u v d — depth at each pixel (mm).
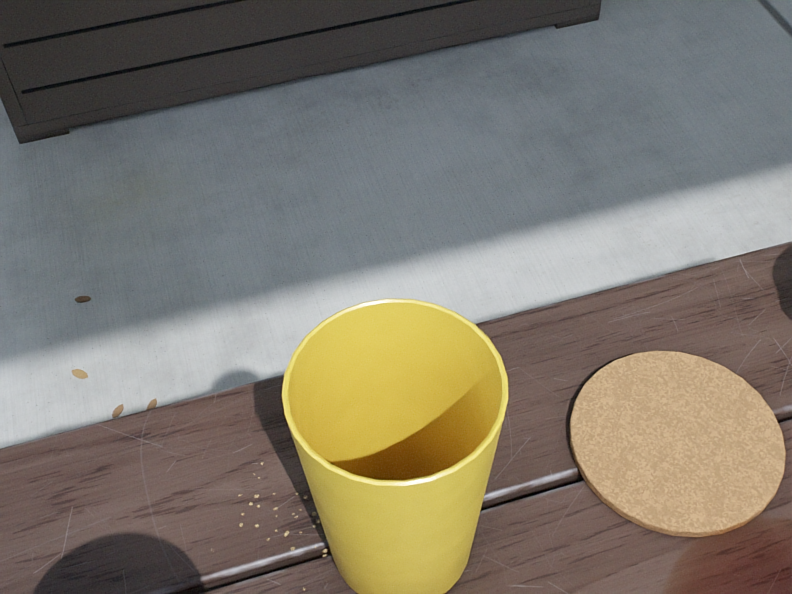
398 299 383
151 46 1643
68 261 1538
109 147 1698
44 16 1548
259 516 466
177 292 1493
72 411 1366
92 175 1656
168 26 1625
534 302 1462
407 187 1618
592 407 491
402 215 1580
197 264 1527
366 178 1634
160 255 1540
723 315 532
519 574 444
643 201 1584
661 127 1692
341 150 1678
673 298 540
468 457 339
